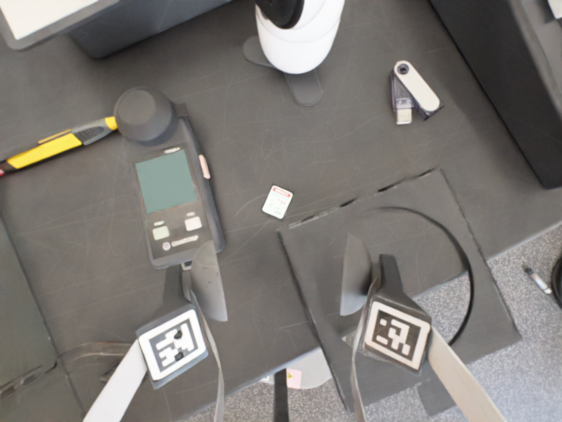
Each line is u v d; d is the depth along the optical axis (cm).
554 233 95.7
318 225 21.9
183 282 10.9
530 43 18.7
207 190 20.9
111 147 23.2
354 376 6.7
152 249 20.0
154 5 21.7
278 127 23.3
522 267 94.4
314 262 21.5
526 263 94.6
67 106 23.6
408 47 24.1
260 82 23.8
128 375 7.2
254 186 22.8
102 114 23.5
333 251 22.1
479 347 20.8
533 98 20.0
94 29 21.3
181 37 24.3
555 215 22.4
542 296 93.3
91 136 22.4
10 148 21.2
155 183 20.5
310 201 22.6
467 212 22.5
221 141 23.2
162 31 24.4
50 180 22.9
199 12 24.1
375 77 23.8
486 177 22.8
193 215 20.2
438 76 23.8
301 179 22.8
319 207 22.6
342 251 22.1
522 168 22.9
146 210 20.3
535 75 19.2
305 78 23.4
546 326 92.2
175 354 8.4
